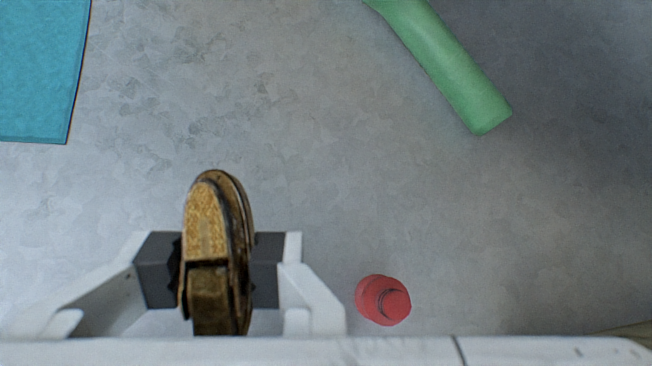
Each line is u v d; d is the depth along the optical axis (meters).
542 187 0.266
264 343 0.073
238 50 0.268
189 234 0.101
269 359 0.070
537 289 0.251
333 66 0.272
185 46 0.266
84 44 0.259
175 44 0.265
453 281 0.247
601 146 0.276
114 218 0.238
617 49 0.294
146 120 0.253
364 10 0.283
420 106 0.271
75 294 0.093
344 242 0.247
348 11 0.282
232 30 0.271
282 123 0.260
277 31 0.274
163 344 0.073
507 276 0.251
